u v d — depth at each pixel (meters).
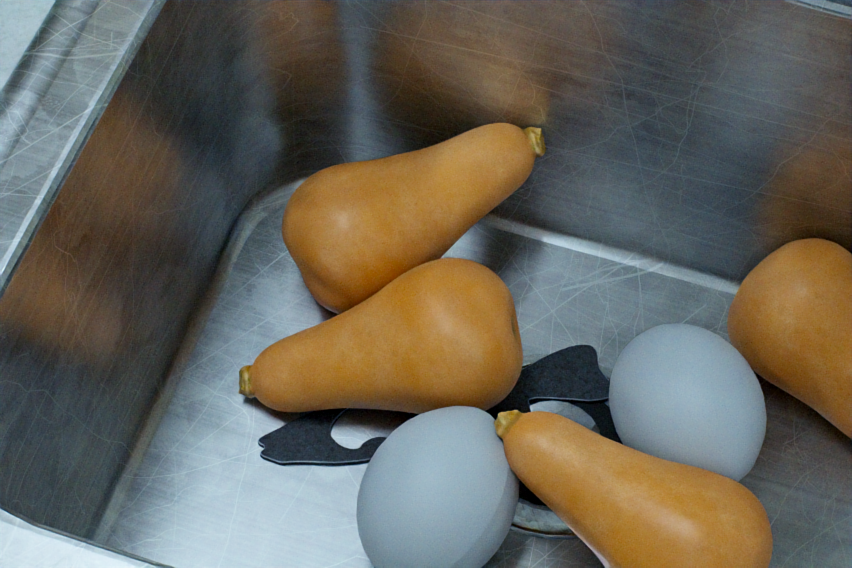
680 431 0.740
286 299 0.835
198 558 0.758
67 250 0.668
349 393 0.773
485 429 0.734
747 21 0.730
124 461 0.778
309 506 0.774
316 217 0.786
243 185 0.847
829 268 0.771
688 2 0.733
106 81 0.675
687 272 0.850
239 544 0.762
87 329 0.705
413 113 0.831
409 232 0.788
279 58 0.811
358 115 0.843
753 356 0.786
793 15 0.721
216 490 0.777
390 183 0.792
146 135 0.718
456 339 0.748
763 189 0.798
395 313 0.759
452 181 0.794
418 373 0.755
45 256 0.650
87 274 0.692
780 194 0.797
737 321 0.788
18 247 0.631
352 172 0.796
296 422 0.794
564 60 0.778
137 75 0.694
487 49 0.787
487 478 0.720
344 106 0.840
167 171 0.751
